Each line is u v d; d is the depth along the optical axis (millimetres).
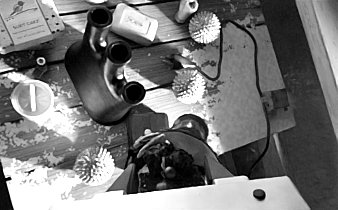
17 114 513
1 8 465
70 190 528
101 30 394
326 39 610
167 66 627
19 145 508
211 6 687
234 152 1334
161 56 625
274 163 917
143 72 606
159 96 612
